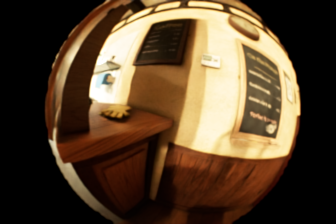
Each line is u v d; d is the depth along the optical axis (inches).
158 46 24.37
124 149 12.40
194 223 9.77
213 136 19.65
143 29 27.75
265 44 10.51
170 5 23.76
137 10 28.70
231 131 18.18
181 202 21.51
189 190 20.90
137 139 10.45
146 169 21.65
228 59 18.03
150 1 23.17
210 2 15.24
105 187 7.49
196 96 21.08
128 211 11.09
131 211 12.09
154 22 25.11
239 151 17.00
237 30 14.70
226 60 18.25
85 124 4.89
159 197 24.67
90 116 8.40
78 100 3.95
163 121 17.88
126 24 33.38
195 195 20.08
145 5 27.61
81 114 4.42
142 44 26.12
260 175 11.84
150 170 23.34
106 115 10.38
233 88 18.05
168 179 23.28
